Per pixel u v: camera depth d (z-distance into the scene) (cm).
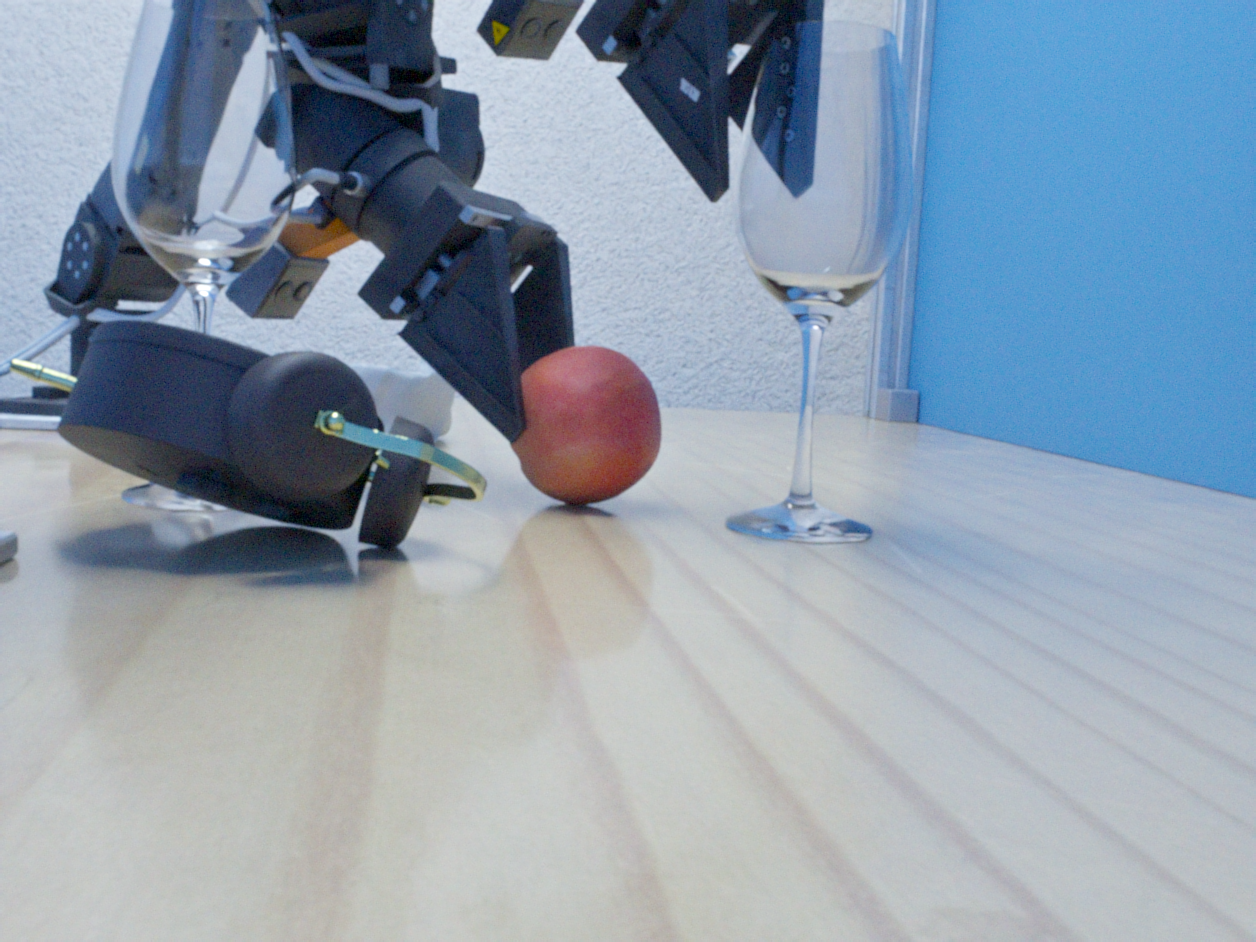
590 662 32.7
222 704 27.5
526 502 61.0
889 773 25.5
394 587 40.4
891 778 25.2
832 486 74.3
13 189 145.8
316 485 40.5
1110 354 98.0
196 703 27.5
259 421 39.2
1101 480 86.2
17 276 147.1
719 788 24.2
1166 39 91.2
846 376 166.1
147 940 17.1
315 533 49.4
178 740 25.1
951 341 128.7
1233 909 19.8
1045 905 19.7
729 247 161.2
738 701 30.0
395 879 19.5
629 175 157.8
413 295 59.4
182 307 150.8
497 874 19.9
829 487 73.7
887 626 38.7
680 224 159.7
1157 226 91.9
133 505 53.6
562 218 157.1
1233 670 35.3
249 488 44.7
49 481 59.2
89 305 86.1
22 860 19.2
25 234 146.6
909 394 136.0
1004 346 116.6
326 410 40.5
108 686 28.3
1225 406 83.2
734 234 161.1
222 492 45.2
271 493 41.0
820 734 27.8
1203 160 86.4
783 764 25.7
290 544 46.8
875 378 139.7
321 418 39.9
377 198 60.1
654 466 79.8
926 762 26.3
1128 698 31.9
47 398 84.2
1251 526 66.4
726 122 53.5
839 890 19.9
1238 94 82.6
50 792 22.0
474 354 58.2
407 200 59.8
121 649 31.4
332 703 28.1
